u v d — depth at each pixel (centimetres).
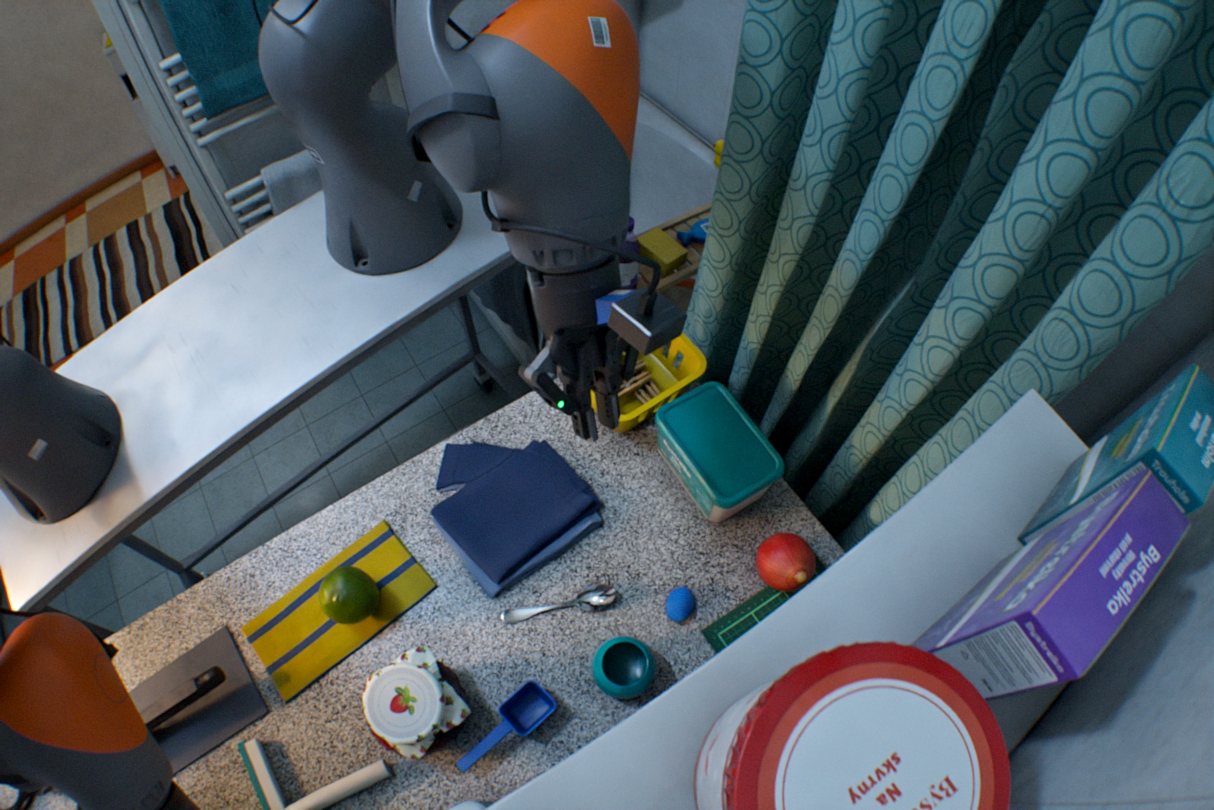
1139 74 28.4
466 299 157.4
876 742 19.1
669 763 28.5
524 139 38.6
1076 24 33.8
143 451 80.5
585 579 76.3
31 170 217.3
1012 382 51.8
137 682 66.7
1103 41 29.4
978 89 48.6
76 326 207.5
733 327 98.8
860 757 18.9
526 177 41.3
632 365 58.5
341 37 64.6
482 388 192.8
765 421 95.9
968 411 59.2
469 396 193.9
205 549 146.5
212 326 91.7
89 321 208.6
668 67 167.0
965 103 50.2
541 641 72.4
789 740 19.3
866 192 58.0
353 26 64.9
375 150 80.3
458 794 63.4
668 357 89.3
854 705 19.8
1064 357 45.2
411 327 95.7
